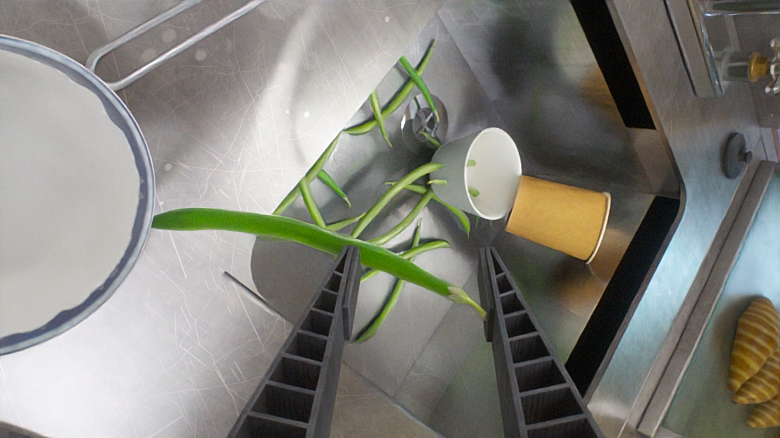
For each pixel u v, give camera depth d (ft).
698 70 1.826
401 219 2.057
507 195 2.073
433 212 2.158
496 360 0.549
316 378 0.486
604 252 2.094
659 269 1.960
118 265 0.534
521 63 1.973
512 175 2.088
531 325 0.536
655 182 2.082
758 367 2.349
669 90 1.816
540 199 1.971
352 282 0.593
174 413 0.897
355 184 1.899
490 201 2.078
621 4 1.562
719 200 2.221
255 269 1.705
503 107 2.259
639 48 1.657
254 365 0.981
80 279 0.544
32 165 0.683
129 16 0.772
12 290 0.552
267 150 0.937
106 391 0.822
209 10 0.842
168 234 0.852
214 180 0.886
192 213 0.762
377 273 1.973
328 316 0.538
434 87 2.066
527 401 0.455
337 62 0.999
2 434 2.203
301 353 0.526
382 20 1.049
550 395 0.460
